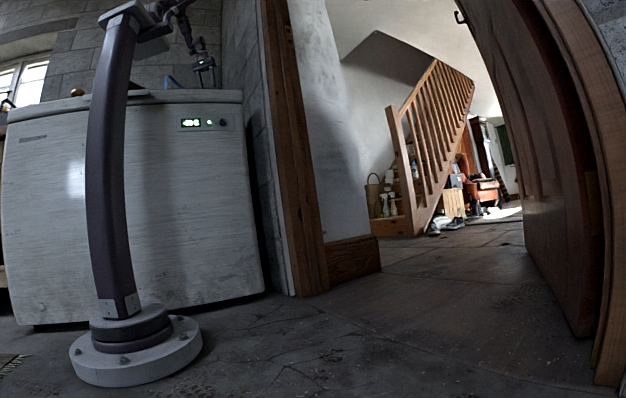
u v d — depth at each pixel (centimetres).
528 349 29.4
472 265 90.0
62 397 24.7
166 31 59.9
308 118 106.4
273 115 95.5
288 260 95.7
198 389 36.2
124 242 49.6
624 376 10.3
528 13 24.7
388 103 353.3
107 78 45.8
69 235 60.6
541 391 19.2
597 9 9.5
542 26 23.7
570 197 29.0
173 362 42.0
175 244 78.8
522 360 27.5
